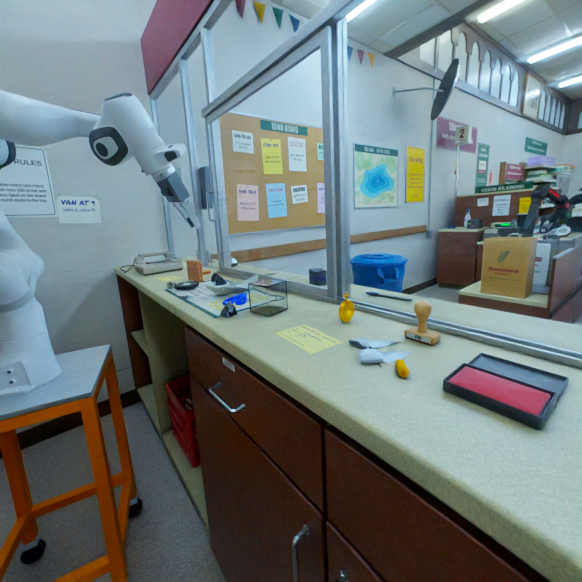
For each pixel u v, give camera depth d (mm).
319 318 757
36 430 1851
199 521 1303
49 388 907
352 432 392
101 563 976
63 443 1839
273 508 618
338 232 856
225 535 919
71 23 1740
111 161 782
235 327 732
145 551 1205
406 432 353
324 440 461
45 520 1372
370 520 395
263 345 620
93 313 1965
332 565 478
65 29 1727
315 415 473
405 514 347
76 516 1374
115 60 1882
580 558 227
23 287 876
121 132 745
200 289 1158
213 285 1213
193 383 930
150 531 1278
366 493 393
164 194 855
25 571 1186
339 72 773
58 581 943
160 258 2192
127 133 742
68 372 999
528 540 248
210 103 1270
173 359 1662
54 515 1390
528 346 514
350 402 416
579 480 285
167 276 1488
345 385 457
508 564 268
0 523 1385
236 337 670
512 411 361
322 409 434
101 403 2055
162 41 1640
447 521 306
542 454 313
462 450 322
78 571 962
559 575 236
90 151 1854
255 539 726
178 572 1126
